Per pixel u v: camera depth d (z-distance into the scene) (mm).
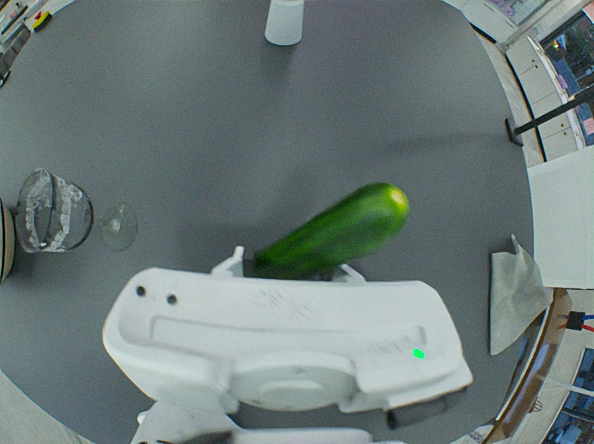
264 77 300
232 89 292
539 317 1050
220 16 307
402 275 293
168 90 280
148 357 70
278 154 289
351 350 99
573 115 1032
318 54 317
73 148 250
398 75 334
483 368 299
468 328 301
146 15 291
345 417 260
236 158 282
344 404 97
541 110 1322
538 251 610
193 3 306
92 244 243
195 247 264
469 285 308
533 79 1292
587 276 334
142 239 256
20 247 212
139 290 106
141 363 68
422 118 328
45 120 241
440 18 399
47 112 243
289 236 158
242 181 280
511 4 868
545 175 529
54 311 217
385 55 337
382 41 342
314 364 77
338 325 110
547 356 717
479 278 312
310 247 141
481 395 293
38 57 239
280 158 289
